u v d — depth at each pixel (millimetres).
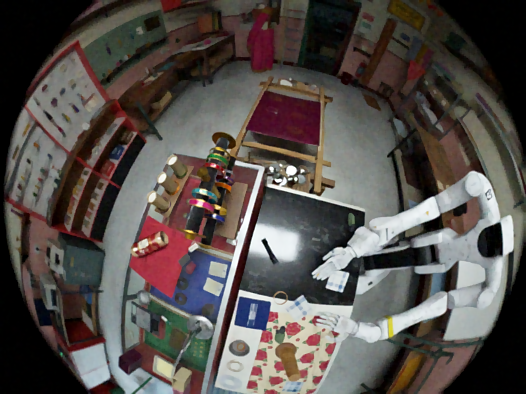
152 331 374
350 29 1474
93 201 1174
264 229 710
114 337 791
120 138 1422
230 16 1679
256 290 611
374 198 1628
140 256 465
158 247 474
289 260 664
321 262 663
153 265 485
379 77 2203
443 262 350
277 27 1887
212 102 2112
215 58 2283
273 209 746
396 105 2270
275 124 1157
